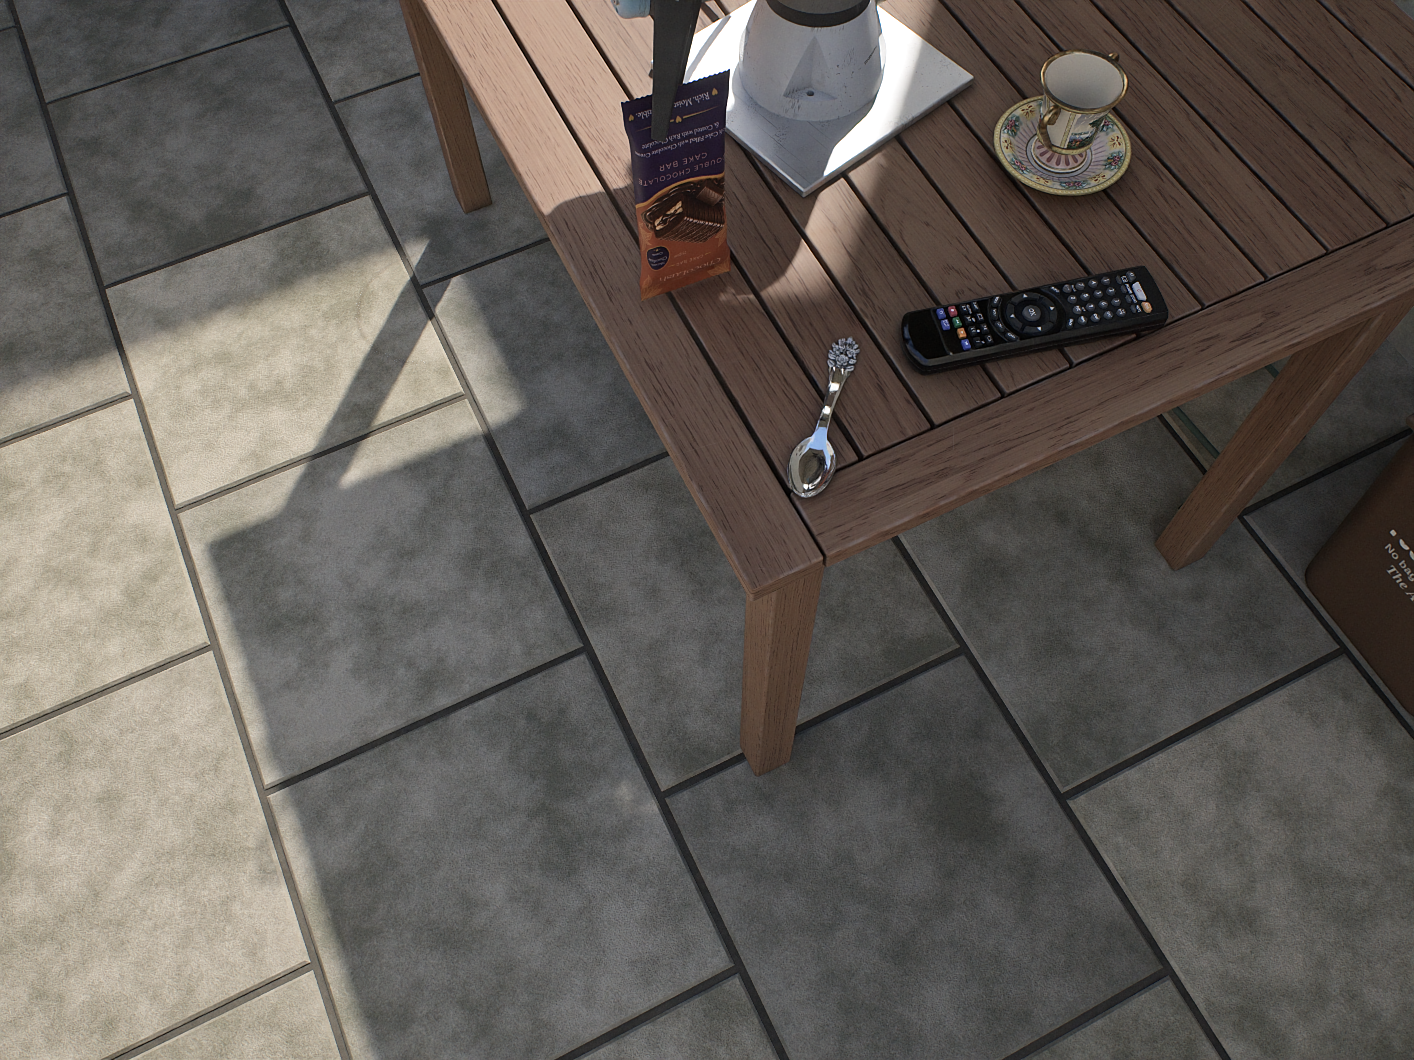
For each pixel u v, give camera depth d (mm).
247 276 1877
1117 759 1501
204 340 1820
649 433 1734
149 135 2022
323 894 1435
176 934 1415
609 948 1402
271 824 1480
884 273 938
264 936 1413
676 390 888
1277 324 911
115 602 1617
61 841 1468
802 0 921
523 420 1747
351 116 2038
